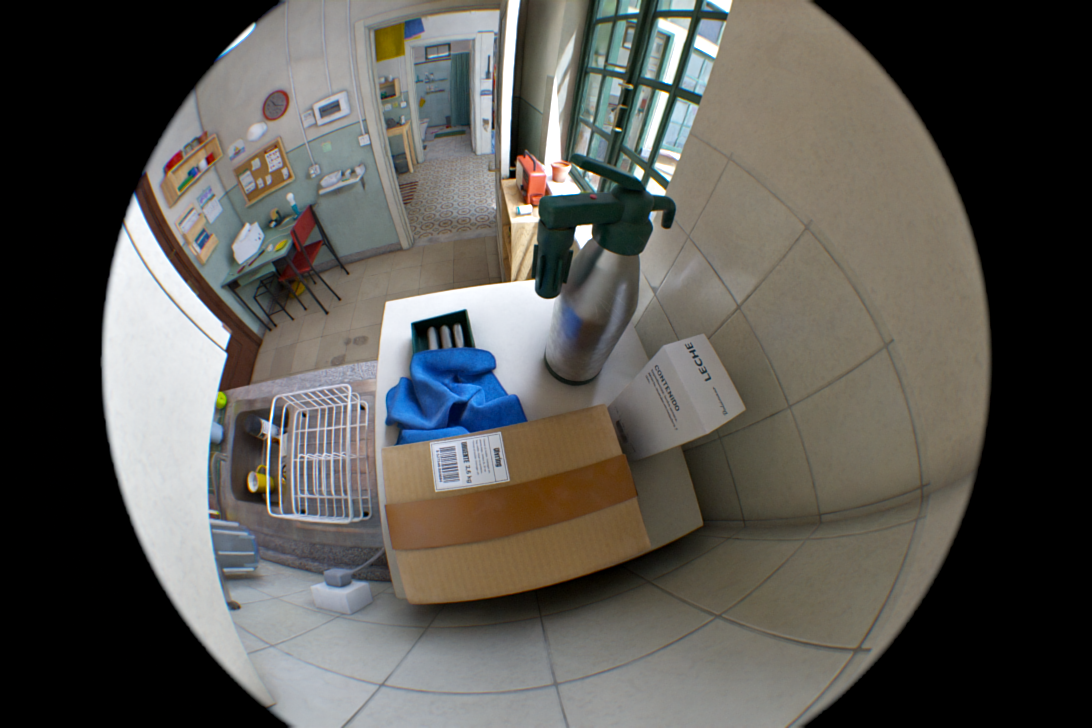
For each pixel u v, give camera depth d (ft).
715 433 1.251
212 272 2.796
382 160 4.558
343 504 1.574
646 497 1.128
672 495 1.137
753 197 0.754
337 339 5.532
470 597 0.597
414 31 3.182
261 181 3.116
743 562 0.657
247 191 3.001
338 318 5.827
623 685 0.281
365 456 1.807
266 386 1.948
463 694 0.282
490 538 0.699
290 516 1.225
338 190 4.726
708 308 1.205
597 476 0.828
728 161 0.796
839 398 0.545
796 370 0.740
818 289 0.590
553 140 3.130
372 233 6.331
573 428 0.905
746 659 0.199
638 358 1.498
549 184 3.142
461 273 6.877
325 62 1.627
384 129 4.032
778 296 0.779
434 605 0.919
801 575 0.361
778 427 0.838
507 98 2.460
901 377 0.284
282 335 5.362
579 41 1.718
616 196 0.602
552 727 0.168
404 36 3.215
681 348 0.748
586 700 0.252
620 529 0.749
